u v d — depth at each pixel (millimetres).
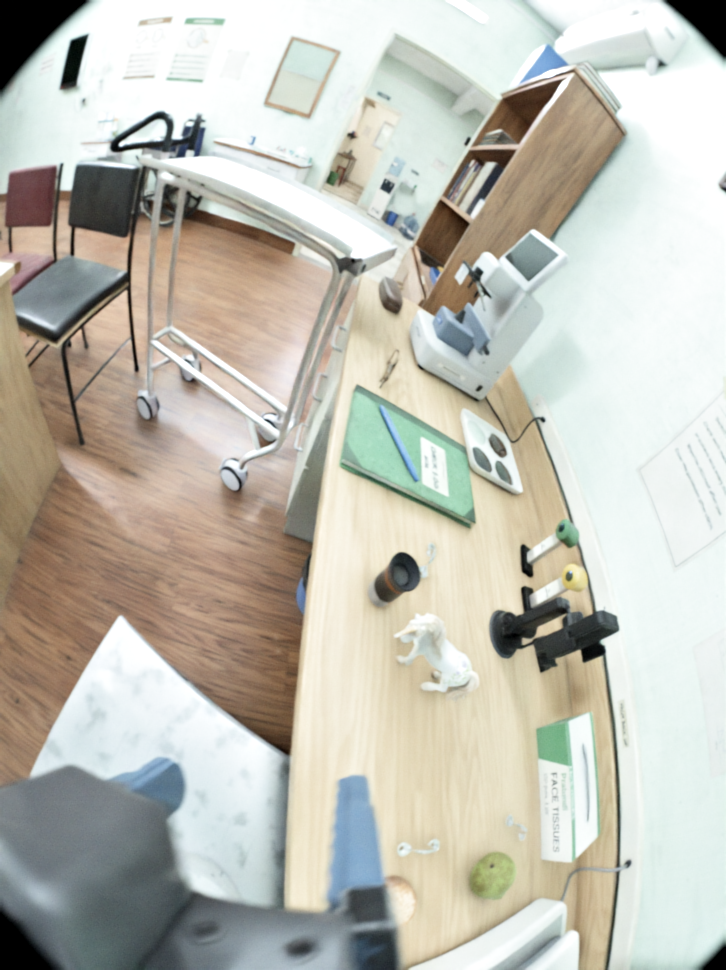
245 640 933
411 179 4736
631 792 280
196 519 1030
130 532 868
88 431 900
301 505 1057
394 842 241
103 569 760
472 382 761
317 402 1085
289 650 993
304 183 1964
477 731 357
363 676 329
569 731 354
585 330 673
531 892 242
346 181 6763
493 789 320
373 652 349
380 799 263
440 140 4047
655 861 179
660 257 424
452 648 318
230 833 220
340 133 1647
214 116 1357
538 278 543
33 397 531
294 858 195
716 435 316
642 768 299
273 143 1660
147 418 1063
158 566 880
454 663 310
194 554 971
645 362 486
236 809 238
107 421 968
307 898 174
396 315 847
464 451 621
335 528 406
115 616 726
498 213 801
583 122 469
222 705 795
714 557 297
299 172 1690
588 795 318
